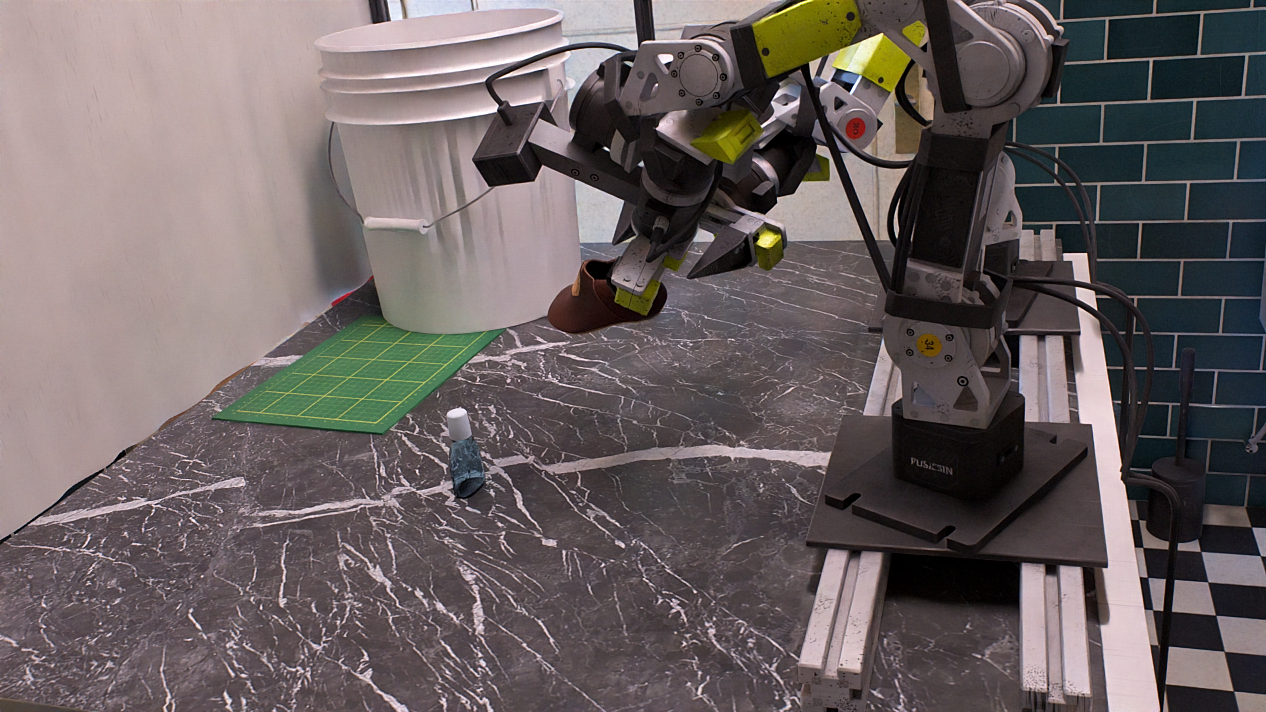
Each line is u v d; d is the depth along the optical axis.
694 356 1.294
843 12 0.773
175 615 0.929
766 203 1.096
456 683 0.812
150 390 1.259
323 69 1.401
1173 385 2.248
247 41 1.412
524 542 0.974
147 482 1.152
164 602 0.948
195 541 1.035
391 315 1.473
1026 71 0.736
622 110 0.875
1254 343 2.170
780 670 0.788
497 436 1.163
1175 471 2.189
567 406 1.210
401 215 1.379
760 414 1.145
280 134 1.471
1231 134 2.040
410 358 1.373
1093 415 1.076
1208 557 2.163
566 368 1.302
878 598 0.804
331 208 1.586
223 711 0.812
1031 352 1.115
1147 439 2.306
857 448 0.966
